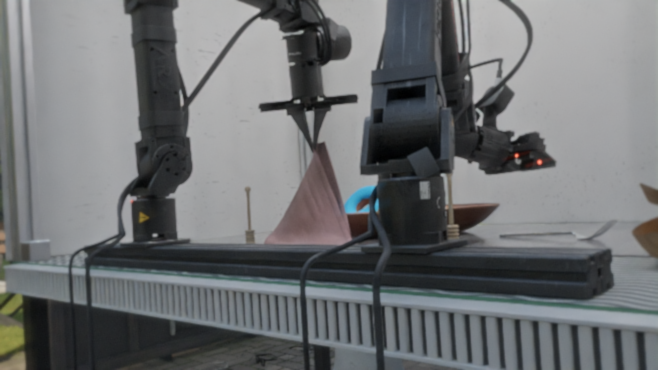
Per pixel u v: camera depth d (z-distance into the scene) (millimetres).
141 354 3533
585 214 1184
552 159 932
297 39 967
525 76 1255
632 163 1114
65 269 888
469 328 417
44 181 1148
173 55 827
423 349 444
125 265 821
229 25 1514
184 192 1385
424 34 568
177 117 824
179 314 661
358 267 542
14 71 1061
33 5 1150
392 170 517
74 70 1193
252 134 1553
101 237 1214
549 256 418
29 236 1072
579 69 1184
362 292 510
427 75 535
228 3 1516
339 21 1613
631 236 811
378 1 1514
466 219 1036
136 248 800
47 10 1165
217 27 1471
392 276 510
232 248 664
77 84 1196
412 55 560
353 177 1587
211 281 644
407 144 526
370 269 533
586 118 1176
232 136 1492
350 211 1129
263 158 1573
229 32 1512
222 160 1452
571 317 367
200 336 3848
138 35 813
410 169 512
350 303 488
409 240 500
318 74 987
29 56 1082
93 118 1217
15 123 1057
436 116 514
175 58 829
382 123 529
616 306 378
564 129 1214
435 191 506
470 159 899
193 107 1407
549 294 417
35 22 1151
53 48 1169
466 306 422
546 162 929
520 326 390
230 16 1520
